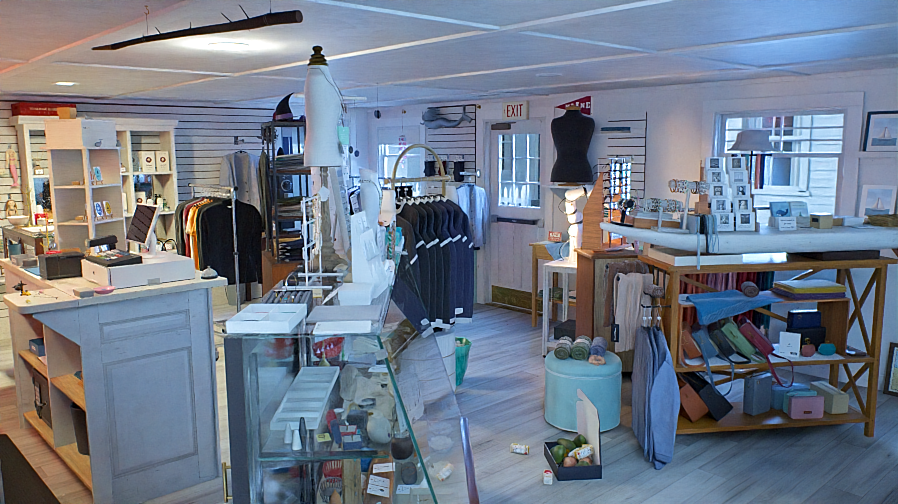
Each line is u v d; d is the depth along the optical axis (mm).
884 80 4870
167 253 3850
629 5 2543
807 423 4202
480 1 2482
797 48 3789
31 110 6341
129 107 7218
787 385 4458
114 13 2645
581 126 6474
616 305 4238
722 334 4168
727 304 4063
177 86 5540
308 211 6316
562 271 5741
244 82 5438
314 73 2585
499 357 5946
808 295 4175
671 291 3983
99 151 4528
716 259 3961
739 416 4295
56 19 2757
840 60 4273
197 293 3641
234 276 6026
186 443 3685
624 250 5421
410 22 2887
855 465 3898
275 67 4390
